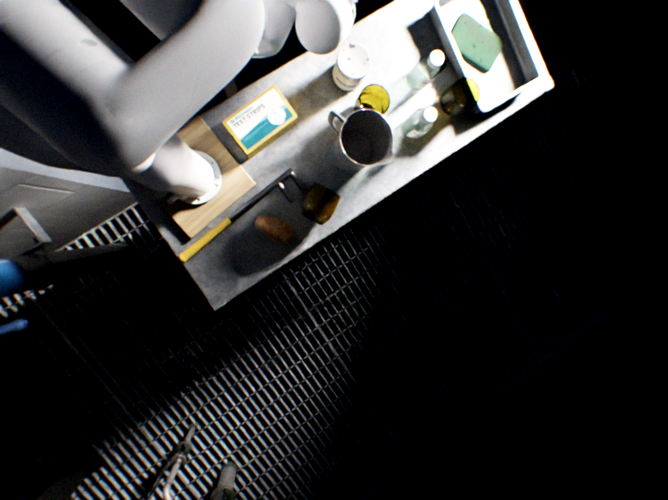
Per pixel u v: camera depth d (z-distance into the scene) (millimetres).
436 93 873
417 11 846
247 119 735
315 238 845
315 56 809
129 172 402
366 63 753
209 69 241
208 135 769
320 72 814
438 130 882
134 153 235
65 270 1010
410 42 849
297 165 822
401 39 844
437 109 877
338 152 775
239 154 795
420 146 876
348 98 832
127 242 1481
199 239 778
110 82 202
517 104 918
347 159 733
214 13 223
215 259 805
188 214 775
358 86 823
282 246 832
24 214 934
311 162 828
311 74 811
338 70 761
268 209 818
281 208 824
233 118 730
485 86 891
